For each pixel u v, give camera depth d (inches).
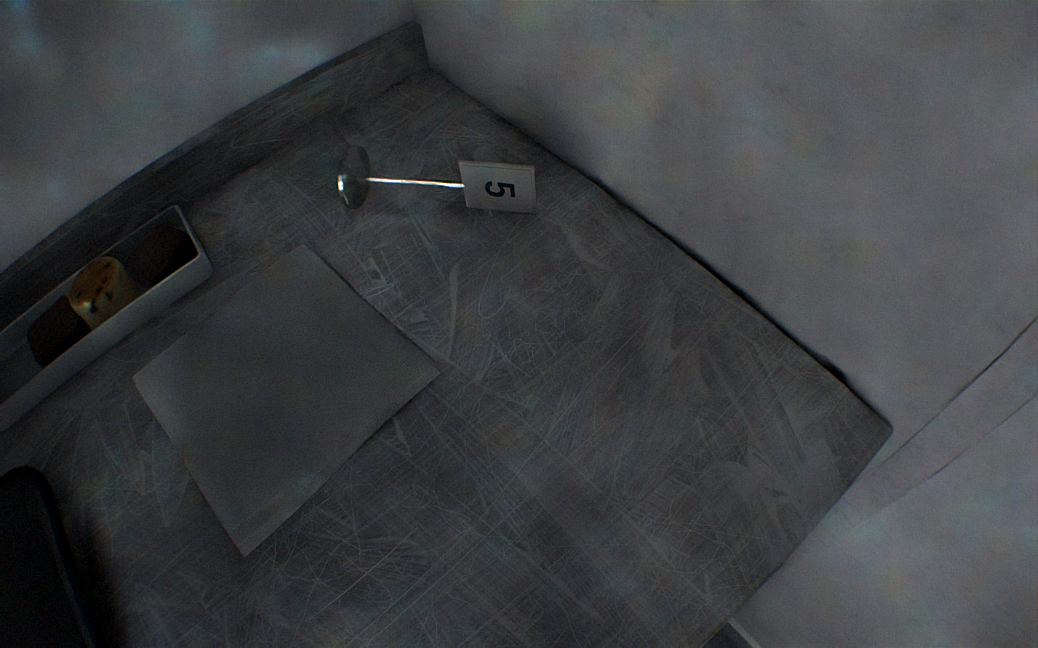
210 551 14.96
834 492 14.63
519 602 13.89
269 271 19.33
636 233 20.00
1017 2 6.92
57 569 14.51
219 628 13.76
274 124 23.37
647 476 15.42
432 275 19.65
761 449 15.52
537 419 16.57
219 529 15.31
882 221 12.34
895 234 12.22
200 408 16.91
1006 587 14.21
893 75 9.97
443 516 15.24
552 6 17.35
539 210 20.90
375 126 24.46
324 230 21.26
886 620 21.52
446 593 14.12
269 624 13.82
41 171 18.05
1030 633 13.88
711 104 14.74
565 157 22.46
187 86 20.35
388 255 20.30
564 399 16.84
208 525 15.39
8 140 16.33
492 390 17.17
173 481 16.18
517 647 13.29
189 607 14.08
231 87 21.70
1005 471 12.56
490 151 22.87
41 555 14.75
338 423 16.72
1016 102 8.04
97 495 16.01
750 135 14.29
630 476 15.46
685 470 15.41
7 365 19.04
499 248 20.07
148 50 18.29
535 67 20.28
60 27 15.34
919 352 13.43
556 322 18.27
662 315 18.13
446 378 17.50
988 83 8.32
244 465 16.14
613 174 20.54
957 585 16.37
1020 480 12.19
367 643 13.51
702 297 18.38
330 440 16.44
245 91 22.25
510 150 22.81
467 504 15.38
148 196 21.38
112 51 17.32
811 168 13.27
